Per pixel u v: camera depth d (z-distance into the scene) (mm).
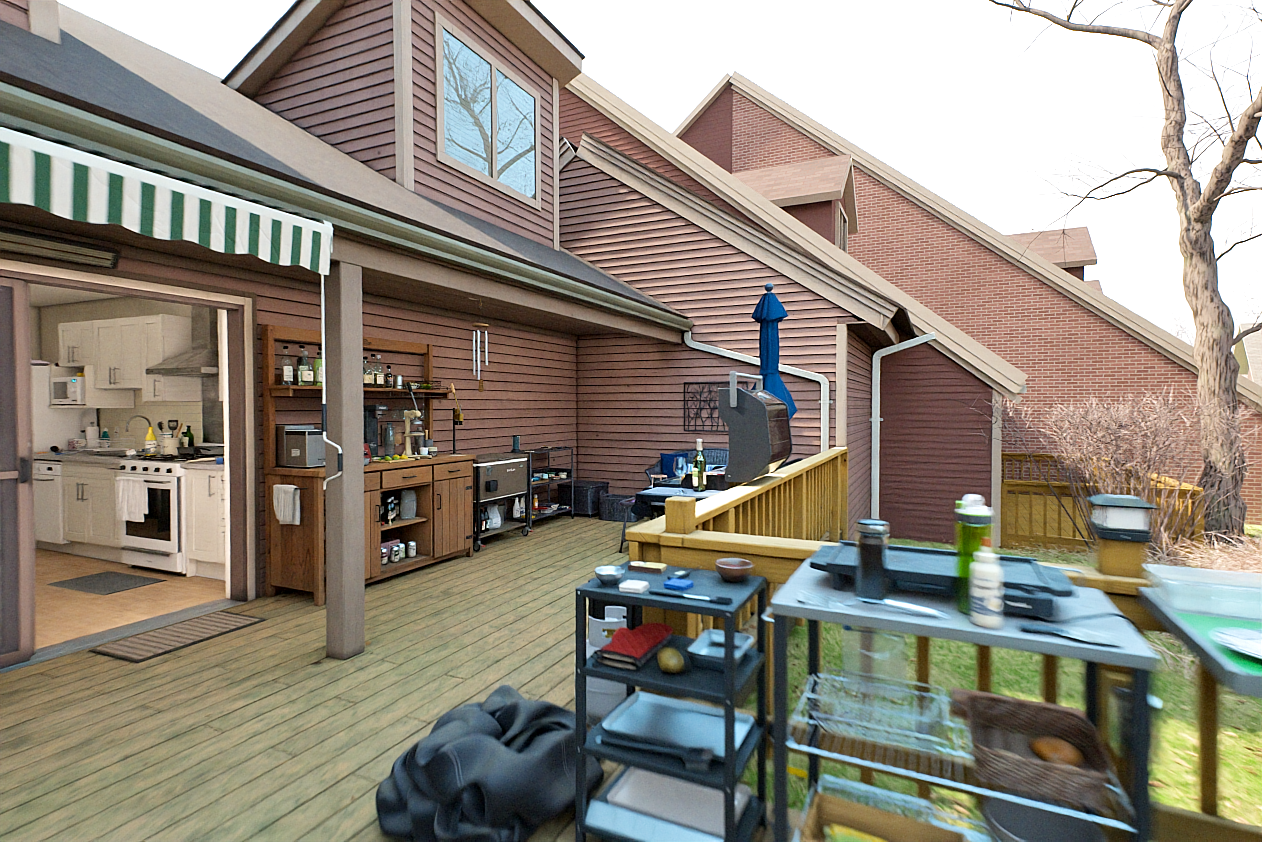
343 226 3275
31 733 2730
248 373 4471
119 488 5266
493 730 2252
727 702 1759
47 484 5982
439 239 3836
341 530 3425
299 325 4845
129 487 5214
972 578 1416
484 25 6283
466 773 1940
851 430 7605
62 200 2195
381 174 5448
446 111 5812
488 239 4791
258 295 4570
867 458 9366
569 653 3519
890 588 1609
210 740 2643
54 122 2221
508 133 6638
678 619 2308
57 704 2984
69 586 4880
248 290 4493
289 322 4774
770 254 7355
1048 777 1370
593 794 2260
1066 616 1474
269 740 2635
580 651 1962
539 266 4935
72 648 3651
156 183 2434
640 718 2132
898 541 8409
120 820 2153
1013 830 1580
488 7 6186
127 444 6493
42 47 2963
